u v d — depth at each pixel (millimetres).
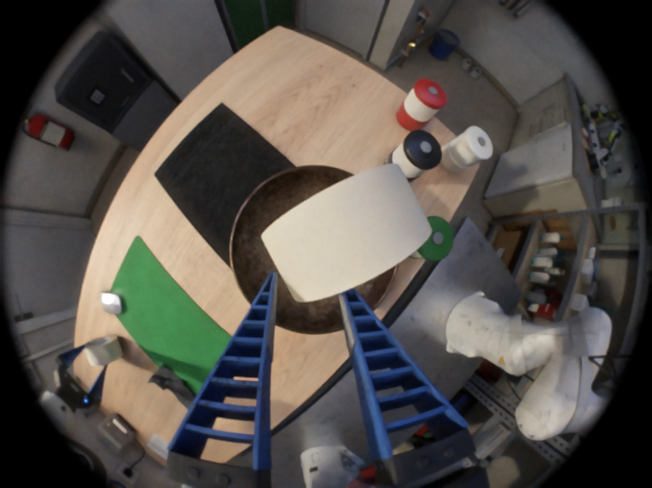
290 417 455
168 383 343
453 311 449
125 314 358
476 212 1375
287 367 388
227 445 372
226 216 379
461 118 1382
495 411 482
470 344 369
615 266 354
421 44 1377
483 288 464
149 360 363
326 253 105
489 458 442
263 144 384
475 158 318
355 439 438
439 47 1232
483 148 303
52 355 268
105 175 1130
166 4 364
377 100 405
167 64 726
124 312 358
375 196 103
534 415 117
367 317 106
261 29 1064
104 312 353
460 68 1403
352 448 437
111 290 355
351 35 1165
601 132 482
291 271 121
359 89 403
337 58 401
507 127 1429
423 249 292
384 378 76
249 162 382
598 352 85
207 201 376
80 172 846
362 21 978
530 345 222
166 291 369
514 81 1184
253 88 387
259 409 59
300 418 429
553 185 695
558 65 572
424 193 409
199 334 373
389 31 939
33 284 345
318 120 396
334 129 398
